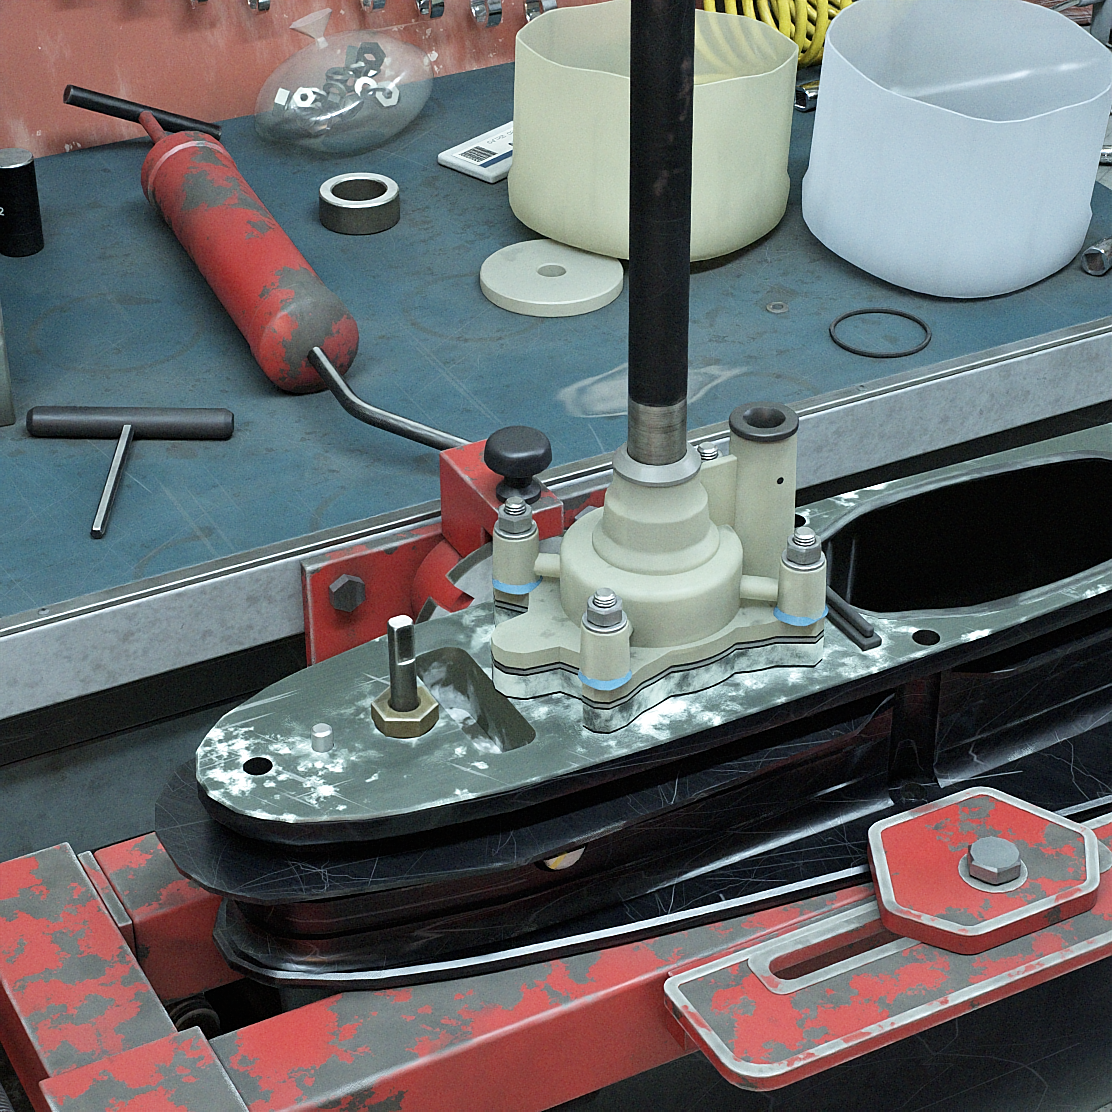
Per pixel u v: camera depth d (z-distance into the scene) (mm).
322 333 1399
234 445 1380
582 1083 992
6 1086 1684
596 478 1362
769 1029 946
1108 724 1096
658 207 903
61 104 1697
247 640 1306
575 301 1499
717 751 995
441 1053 948
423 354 1465
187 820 965
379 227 1595
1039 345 1471
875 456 1451
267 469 1359
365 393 1427
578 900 1000
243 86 1748
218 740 967
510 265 1537
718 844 1023
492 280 1520
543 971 984
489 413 1408
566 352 1466
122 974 985
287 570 1296
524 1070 972
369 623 1325
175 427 1377
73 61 1697
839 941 991
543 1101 986
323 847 946
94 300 1522
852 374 1444
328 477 1352
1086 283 1536
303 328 1396
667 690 982
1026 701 1073
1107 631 1062
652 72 876
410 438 1344
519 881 984
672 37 869
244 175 1669
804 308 1511
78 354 1466
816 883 1014
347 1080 937
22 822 1328
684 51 874
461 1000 971
